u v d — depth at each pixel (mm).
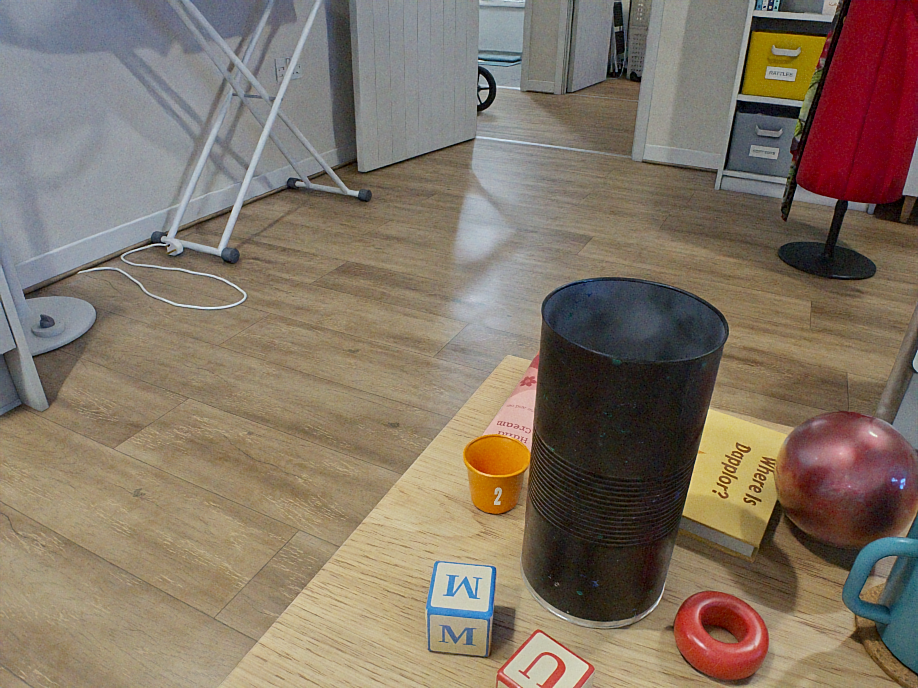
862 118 1728
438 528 494
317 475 1170
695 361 326
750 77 2560
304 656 398
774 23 2663
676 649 406
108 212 1991
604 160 3174
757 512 487
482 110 4180
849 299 1856
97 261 1966
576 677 346
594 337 426
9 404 1313
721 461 539
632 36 5589
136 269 1946
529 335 1633
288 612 426
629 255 2108
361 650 403
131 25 1905
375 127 2843
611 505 368
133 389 1393
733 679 383
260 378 1441
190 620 900
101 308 1720
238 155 2424
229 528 1053
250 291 1825
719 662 378
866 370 1516
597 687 384
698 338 390
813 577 456
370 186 2718
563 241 2204
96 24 1806
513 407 605
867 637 407
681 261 2074
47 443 1227
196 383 1419
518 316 1721
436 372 1477
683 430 349
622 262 2055
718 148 3005
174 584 953
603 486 364
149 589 943
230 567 984
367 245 2140
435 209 2471
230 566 986
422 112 3078
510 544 482
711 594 417
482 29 6722
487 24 6677
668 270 2008
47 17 1678
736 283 1935
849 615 428
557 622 423
